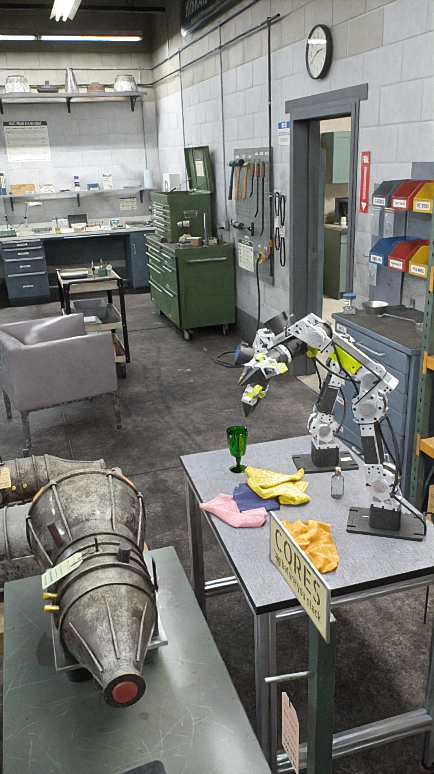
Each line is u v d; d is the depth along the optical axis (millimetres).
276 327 1718
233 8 5324
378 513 1748
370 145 3702
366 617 2565
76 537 1717
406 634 2467
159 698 1588
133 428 4452
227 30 5633
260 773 1386
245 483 2057
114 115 8520
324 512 1877
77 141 8485
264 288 5690
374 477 1731
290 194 4844
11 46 7889
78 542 1693
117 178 8800
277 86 4804
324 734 941
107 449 4147
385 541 1727
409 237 3418
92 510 1795
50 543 1773
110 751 1452
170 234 6615
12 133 8208
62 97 8147
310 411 4612
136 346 6383
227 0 5288
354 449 3386
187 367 5684
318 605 838
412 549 1688
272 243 5254
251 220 5679
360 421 1694
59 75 8160
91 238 8912
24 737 1497
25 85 7727
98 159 8641
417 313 3392
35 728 1519
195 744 1460
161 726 1510
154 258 6895
